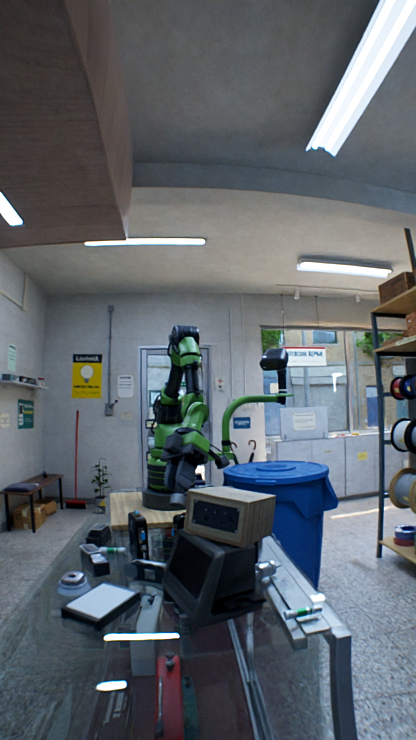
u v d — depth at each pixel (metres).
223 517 0.471
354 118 1.644
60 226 1.779
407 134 1.800
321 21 1.222
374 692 1.172
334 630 0.376
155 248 3.496
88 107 0.990
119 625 0.923
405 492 2.327
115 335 4.715
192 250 3.587
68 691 1.208
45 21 0.752
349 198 2.304
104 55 1.051
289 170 2.272
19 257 3.368
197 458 0.707
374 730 1.055
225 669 0.832
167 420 1.015
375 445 4.403
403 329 5.394
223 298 4.979
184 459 0.701
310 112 1.698
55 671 1.300
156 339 4.782
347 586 2.038
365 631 1.521
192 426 0.765
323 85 1.504
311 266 3.897
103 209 1.665
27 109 0.968
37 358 4.330
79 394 4.550
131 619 0.963
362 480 4.320
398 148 1.932
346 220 2.950
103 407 4.574
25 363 3.926
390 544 2.327
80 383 4.570
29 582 2.053
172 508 0.929
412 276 2.334
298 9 1.185
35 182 1.356
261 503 0.490
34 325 4.206
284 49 1.323
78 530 3.287
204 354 4.883
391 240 3.279
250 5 1.168
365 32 1.200
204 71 1.431
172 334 0.891
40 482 3.598
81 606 0.405
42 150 1.163
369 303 5.290
